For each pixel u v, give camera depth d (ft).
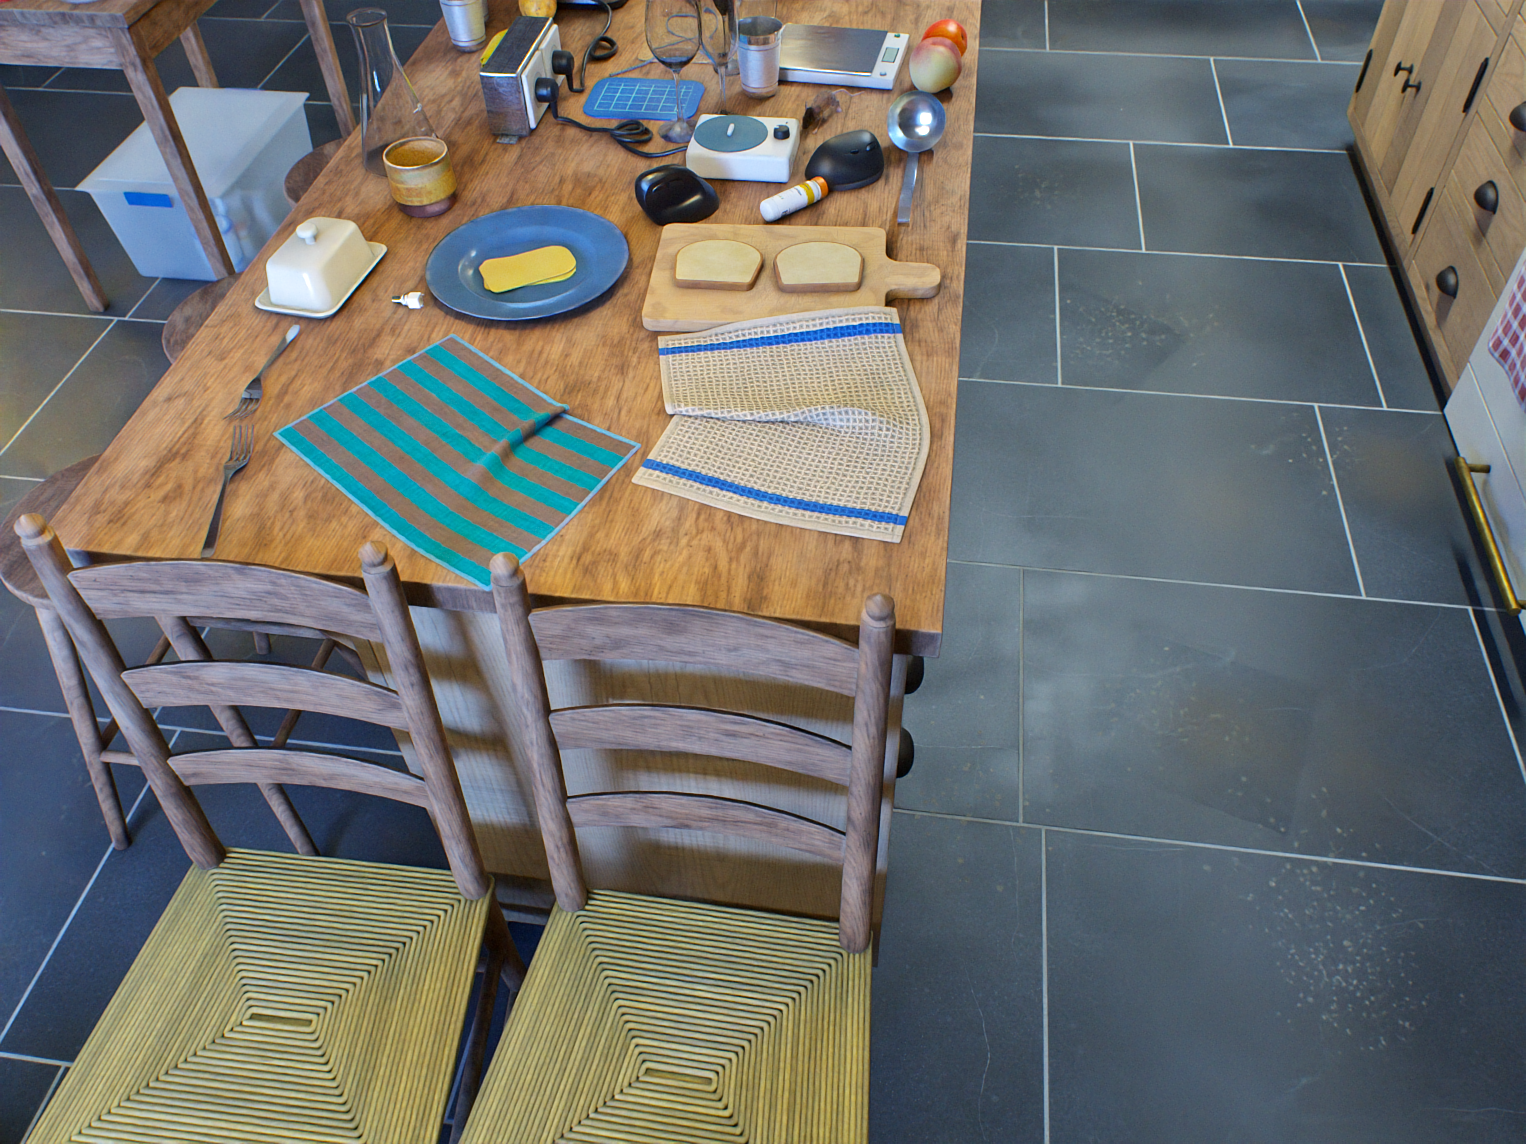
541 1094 4.322
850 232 5.220
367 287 5.126
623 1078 4.359
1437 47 9.427
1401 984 6.017
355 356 4.797
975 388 9.298
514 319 4.819
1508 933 6.186
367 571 3.711
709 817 4.417
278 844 6.714
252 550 4.071
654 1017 4.512
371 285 5.136
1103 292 10.124
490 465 4.267
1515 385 6.986
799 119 6.052
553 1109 4.282
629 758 4.739
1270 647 7.496
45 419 9.314
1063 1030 5.901
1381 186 10.358
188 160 9.119
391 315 4.982
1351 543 8.089
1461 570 7.894
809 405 4.413
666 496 4.202
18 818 6.870
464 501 4.202
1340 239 10.582
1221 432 8.880
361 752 7.123
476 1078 4.861
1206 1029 5.888
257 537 4.113
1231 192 11.158
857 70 6.241
